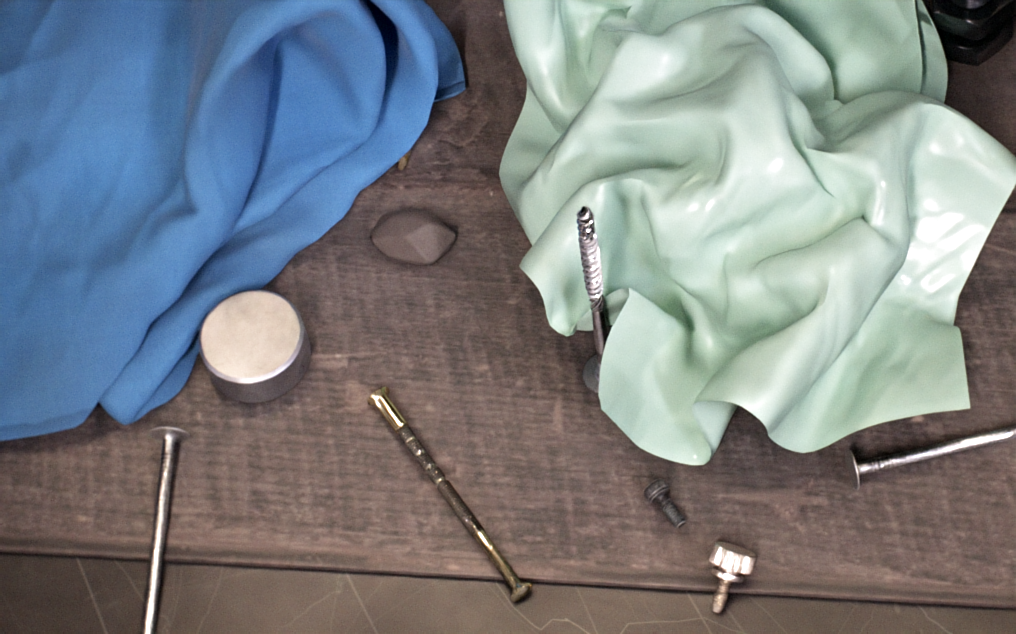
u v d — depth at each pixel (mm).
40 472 712
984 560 685
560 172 721
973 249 715
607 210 699
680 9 764
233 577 695
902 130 694
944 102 763
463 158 760
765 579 685
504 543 695
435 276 739
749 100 689
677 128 698
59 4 750
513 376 721
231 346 714
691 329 718
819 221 694
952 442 699
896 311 715
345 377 724
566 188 726
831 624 680
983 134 709
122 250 715
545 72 737
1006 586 681
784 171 683
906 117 698
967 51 749
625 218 705
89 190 730
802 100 732
